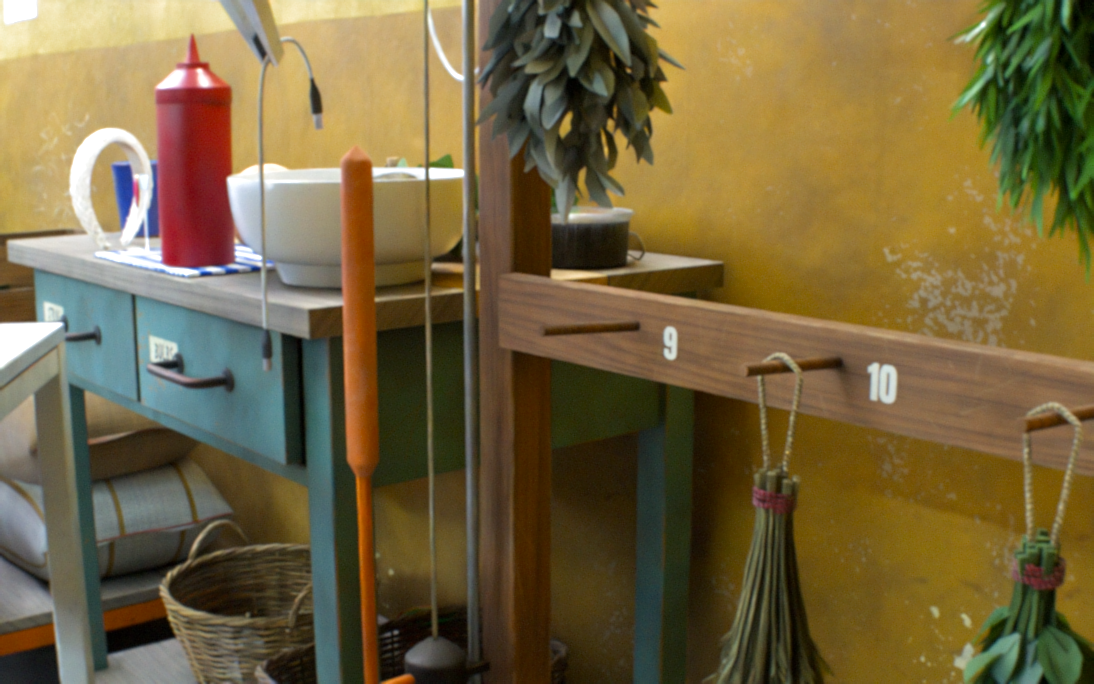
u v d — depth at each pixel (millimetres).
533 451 1128
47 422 1161
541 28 842
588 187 886
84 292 1511
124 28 2576
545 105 849
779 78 1350
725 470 1479
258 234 1188
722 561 1500
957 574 1259
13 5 3081
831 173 1316
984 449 743
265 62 1078
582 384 1351
